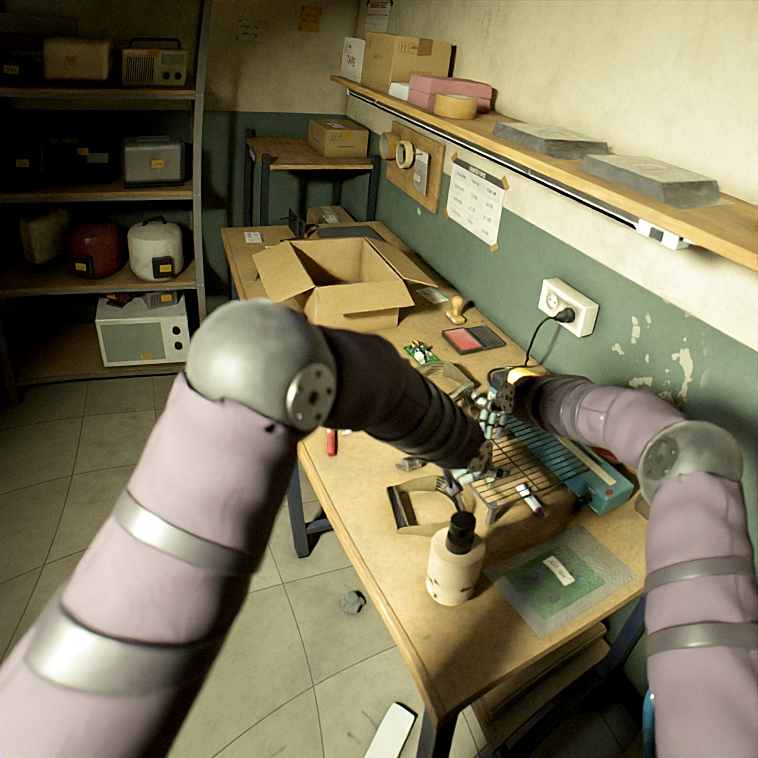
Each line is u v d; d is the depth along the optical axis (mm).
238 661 1029
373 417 363
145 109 2050
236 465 238
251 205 2482
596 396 572
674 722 242
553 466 965
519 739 879
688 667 257
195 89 1823
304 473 1782
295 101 2465
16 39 1528
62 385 1775
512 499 890
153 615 188
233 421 248
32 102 1722
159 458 230
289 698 980
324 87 2528
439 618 607
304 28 2380
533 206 1403
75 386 1797
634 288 1120
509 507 868
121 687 174
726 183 933
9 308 1749
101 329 1782
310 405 285
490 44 1556
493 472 748
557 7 1308
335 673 1046
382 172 2232
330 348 335
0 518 1234
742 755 221
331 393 301
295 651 1077
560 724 1011
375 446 972
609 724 1022
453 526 601
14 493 1303
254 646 1067
